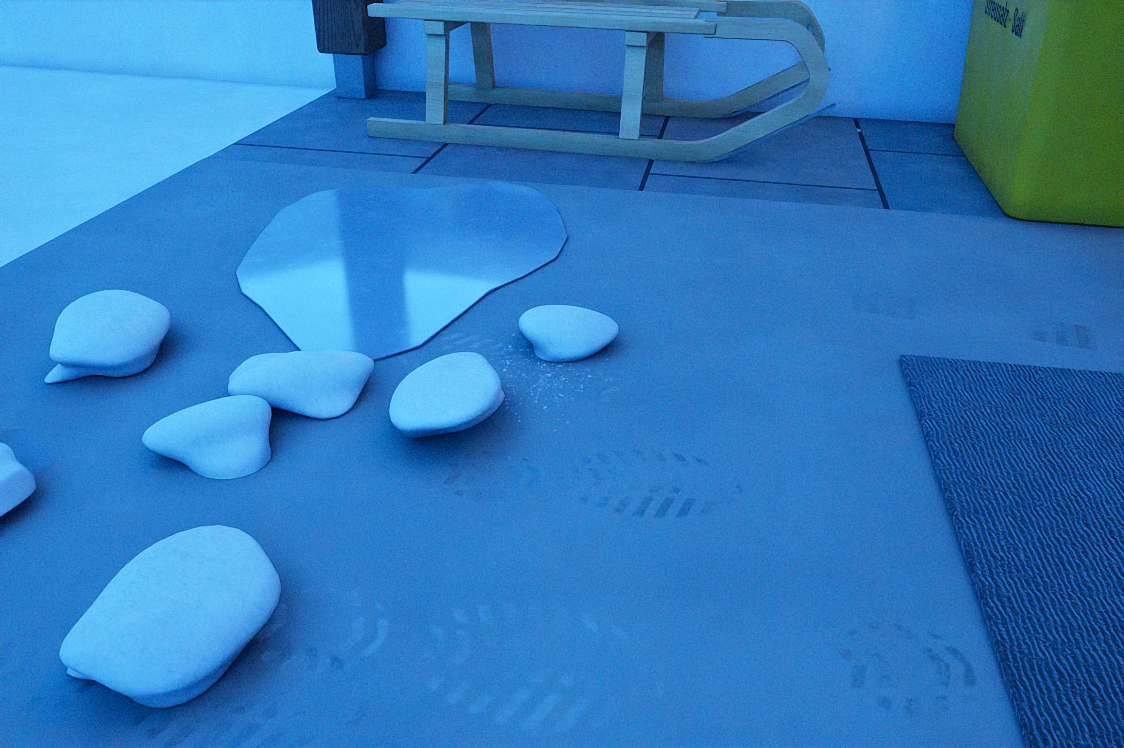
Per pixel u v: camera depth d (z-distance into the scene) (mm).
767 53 1924
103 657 566
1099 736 565
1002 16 1489
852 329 1070
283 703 589
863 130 1862
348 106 1977
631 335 1049
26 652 623
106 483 791
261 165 1596
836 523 757
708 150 1636
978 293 1164
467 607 667
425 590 681
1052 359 1012
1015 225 1385
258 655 624
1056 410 901
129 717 578
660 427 880
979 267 1239
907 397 936
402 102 2015
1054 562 705
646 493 789
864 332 1064
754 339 1044
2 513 731
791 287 1173
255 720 577
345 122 1860
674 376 967
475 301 1114
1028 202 1383
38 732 567
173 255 1236
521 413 899
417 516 757
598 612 664
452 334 1045
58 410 892
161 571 619
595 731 574
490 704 591
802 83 1851
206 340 1024
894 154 1712
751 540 736
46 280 1159
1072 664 616
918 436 873
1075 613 657
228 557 637
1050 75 1285
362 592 679
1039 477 802
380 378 955
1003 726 581
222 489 785
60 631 641
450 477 805
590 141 1676
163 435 803
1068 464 820
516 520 754
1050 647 629
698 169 1613
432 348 1015
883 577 701
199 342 1019
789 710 590
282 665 617
